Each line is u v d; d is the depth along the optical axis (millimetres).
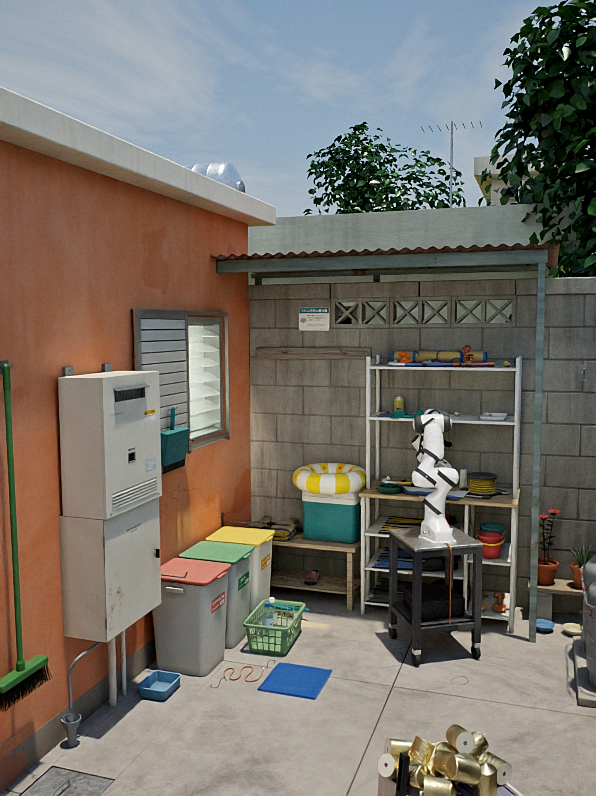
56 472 3144
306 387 5051
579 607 4607
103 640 3149
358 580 4913
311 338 5008
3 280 2807
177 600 3779
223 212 4564
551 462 4583
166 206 3992
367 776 2955
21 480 2933
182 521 4263
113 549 3172
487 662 3951
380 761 2339
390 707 3489
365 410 4932
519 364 4293
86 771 2996
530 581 4169
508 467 4669
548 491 4604
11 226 2842
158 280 3930
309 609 4701
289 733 3270
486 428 4691
